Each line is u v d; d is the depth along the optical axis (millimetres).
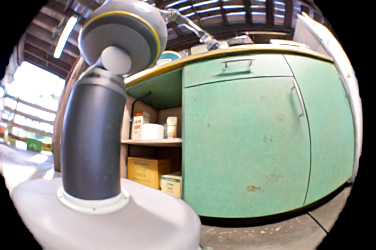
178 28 1431
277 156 317
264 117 367
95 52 219
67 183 124
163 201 237
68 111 155
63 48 1032
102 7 129
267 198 294
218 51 485
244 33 1031
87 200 133
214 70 498
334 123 158
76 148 145
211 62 514
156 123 1262
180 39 1477
